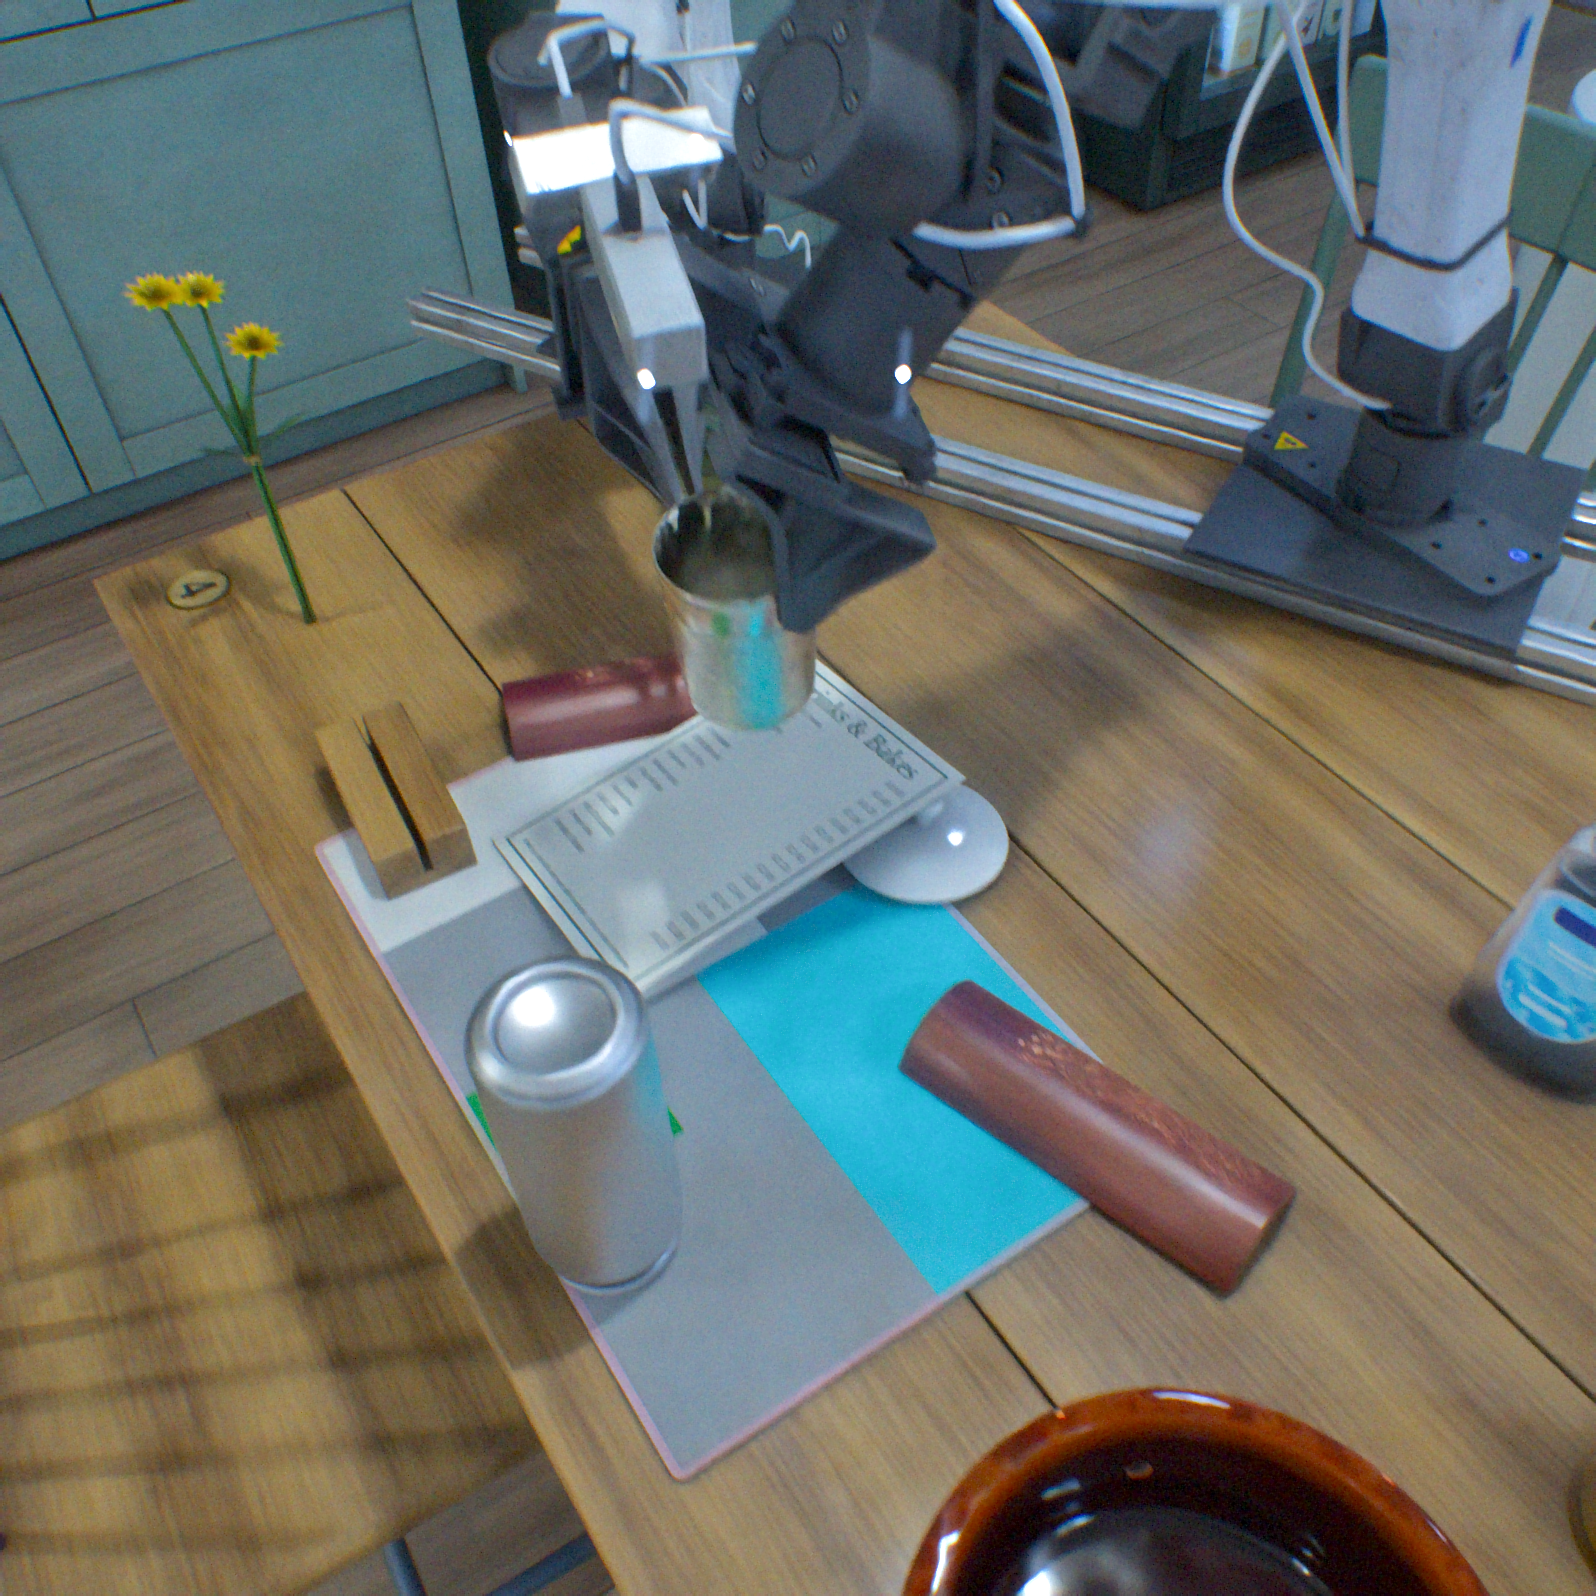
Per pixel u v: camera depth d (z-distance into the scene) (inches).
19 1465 33.88
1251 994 27.75
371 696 34.41
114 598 37.31
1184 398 39.94
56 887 69.81
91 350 81.24
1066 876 29.90
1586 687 32.51
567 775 32.22
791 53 17.46
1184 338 100.73
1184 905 29.28
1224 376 97.22
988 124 17.86
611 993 20.54
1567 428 65.02
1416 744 32.14
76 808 73.38
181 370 84.69
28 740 76.94
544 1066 20.07
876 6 16.60
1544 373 64.81
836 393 21.01
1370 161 46.62
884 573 22.90
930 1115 26.06
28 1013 64.78
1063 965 28.37
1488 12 24.30
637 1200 22.04
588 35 27.22
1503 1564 20.88
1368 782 31.41
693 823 30.02
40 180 74.84
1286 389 51.60
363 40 79.42
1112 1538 20.08
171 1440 34.15
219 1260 37.21
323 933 29.55
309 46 78.10
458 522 39.05
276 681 34.89
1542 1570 20.81
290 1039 41.78
